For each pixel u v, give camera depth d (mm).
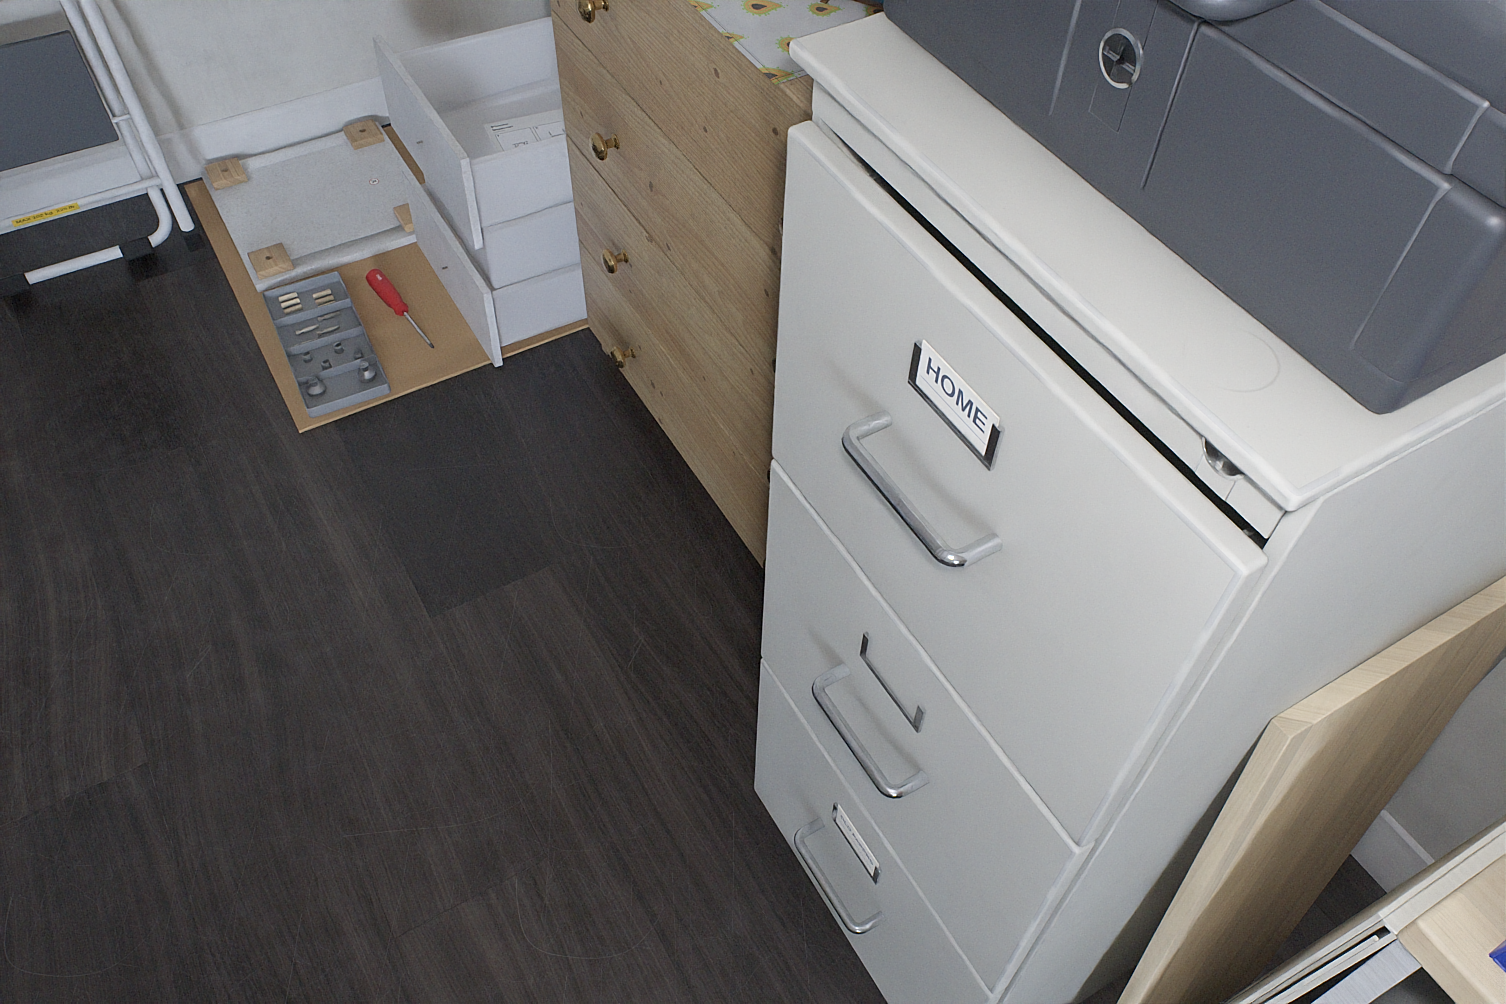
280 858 1408
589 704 1543
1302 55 444
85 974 1322
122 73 1879
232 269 2054
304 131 2266
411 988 1318
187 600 1633
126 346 1941
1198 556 525
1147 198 542
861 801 1071
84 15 1948
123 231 2121
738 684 1565
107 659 1573
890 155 653
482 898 1382
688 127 1255
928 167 592
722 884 1397
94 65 1884
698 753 1502
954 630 768
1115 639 608
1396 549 599
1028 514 635
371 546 1696
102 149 2109
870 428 725
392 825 1435
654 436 1838
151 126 2125
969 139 605
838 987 1326
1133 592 579
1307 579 551
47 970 1324
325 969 1329
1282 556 508
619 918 1370
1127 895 947
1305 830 943
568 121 1592
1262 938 1183
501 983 1322
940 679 819
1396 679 775
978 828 860
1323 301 479
